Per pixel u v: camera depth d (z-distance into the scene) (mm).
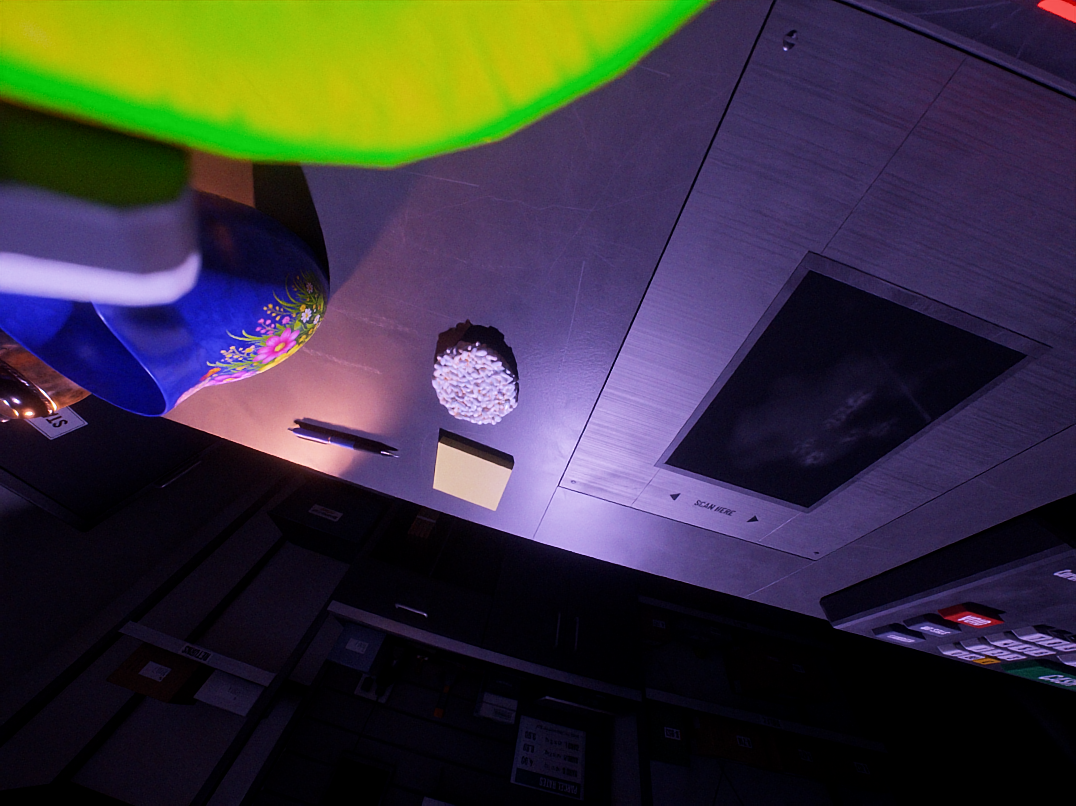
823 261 137
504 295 180
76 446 851
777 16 95
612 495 280
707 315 165
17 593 865
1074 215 108
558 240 156
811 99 106
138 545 1177
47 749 824
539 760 1097
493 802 987
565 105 121
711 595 1508
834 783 1055
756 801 1149
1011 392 155
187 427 1151
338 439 297
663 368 191
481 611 1147
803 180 121
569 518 316
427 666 1251
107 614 1097
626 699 1042
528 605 1208
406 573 1185
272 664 1132
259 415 308
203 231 115
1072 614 222
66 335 124
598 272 162
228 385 286
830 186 120
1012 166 104
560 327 187
